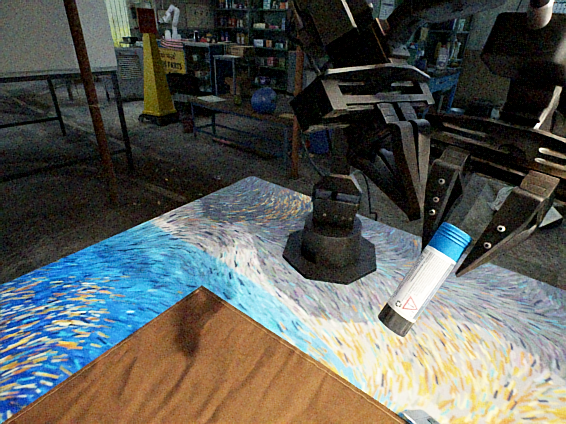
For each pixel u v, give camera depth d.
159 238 0.785
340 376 0.492
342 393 0.469
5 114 4.415
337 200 0.685
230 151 3.481
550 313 0.622
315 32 0.257
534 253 2.121
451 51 4.193
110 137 3.739
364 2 0.242
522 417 0.451
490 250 0.242
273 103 3.044
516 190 0.235
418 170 0.260
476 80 4.747
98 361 0.497
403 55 0.249
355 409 0.450
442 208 0.270
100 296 0.614
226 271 0.691
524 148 0.258
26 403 0.440
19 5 2.004
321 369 0.501
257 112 3.088
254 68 7.145
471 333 0.573
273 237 0.808
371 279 0.687
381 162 0.273
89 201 2.426
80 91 5.966
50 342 0.523
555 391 0.486
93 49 2.381
